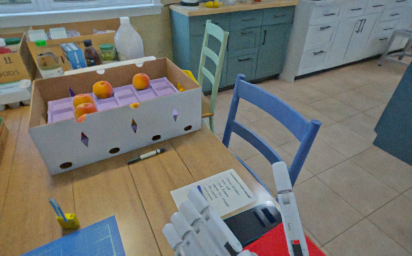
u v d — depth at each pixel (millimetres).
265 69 2797
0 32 1858
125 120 714
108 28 1557
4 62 1074
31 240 537
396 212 1459
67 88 894
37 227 562
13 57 1079
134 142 771
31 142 821
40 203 617
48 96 877
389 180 1665
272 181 1659
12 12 1870
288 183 231
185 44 2233
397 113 1761
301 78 3069
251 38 2470
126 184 667
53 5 1966
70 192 645
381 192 1580
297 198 1540
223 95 2692
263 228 547
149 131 777
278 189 233
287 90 2791
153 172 704
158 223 569
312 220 1411
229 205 608
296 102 2560
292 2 2438
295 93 2730
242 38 2417
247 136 845
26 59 1195
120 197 630
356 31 2925
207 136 844
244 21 2315
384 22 3139
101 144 718
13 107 1001
